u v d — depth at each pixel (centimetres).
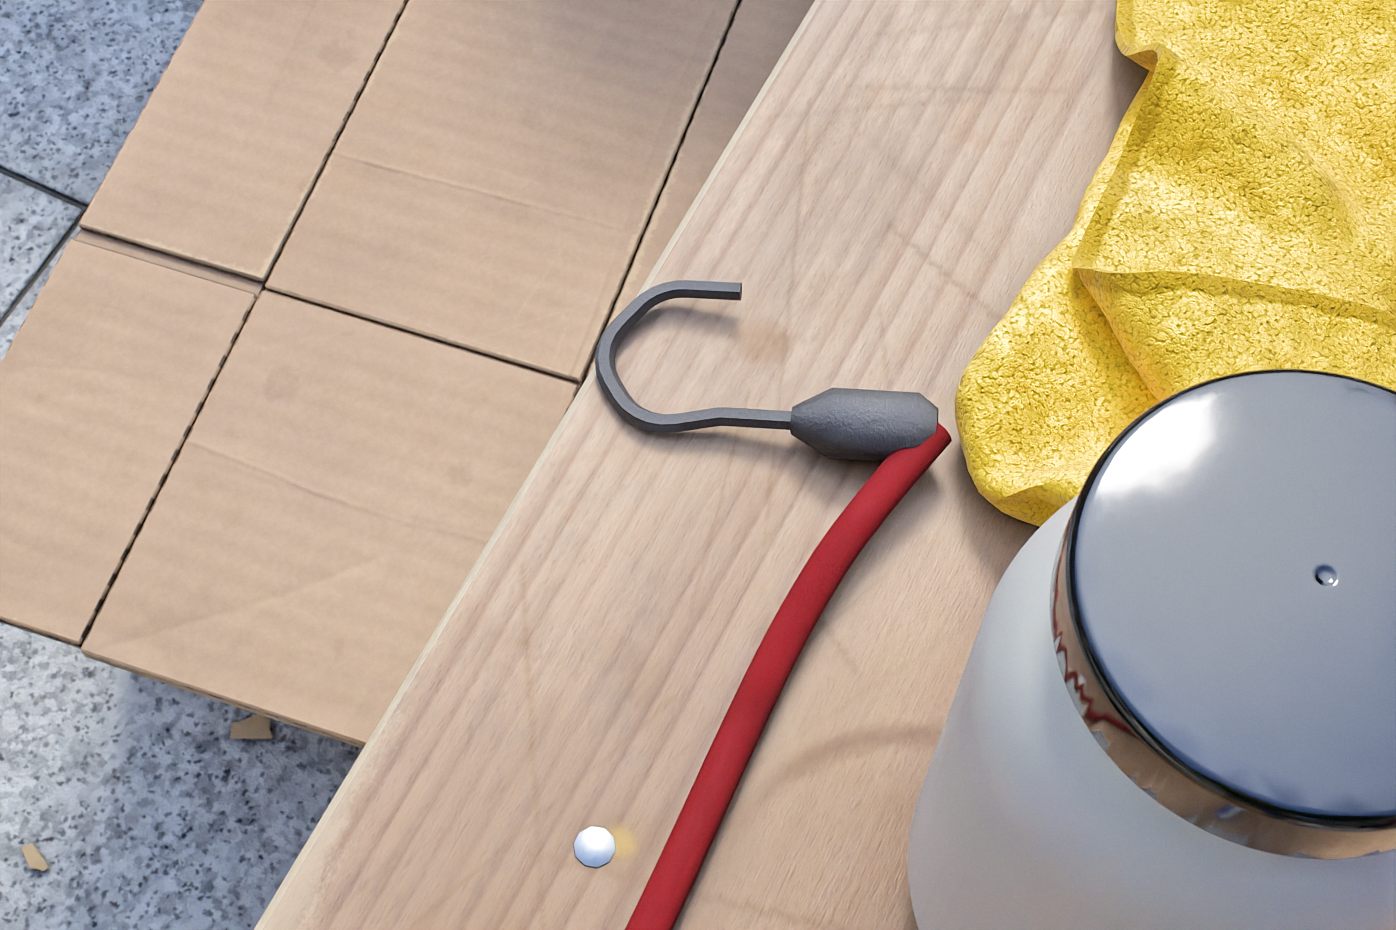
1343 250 43.9
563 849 39.8
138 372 103.0
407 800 40.2
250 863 115.3
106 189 107.9
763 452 43.8
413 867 39.6
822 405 42.7
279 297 105.1
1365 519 26.8
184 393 102.5
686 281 44.8
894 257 46.0
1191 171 44.9
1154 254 43.7
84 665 120.4
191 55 111.9
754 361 44.7
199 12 113.2
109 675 120.2
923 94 48.0
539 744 40.8
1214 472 27.1
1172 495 26.9
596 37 112.8
